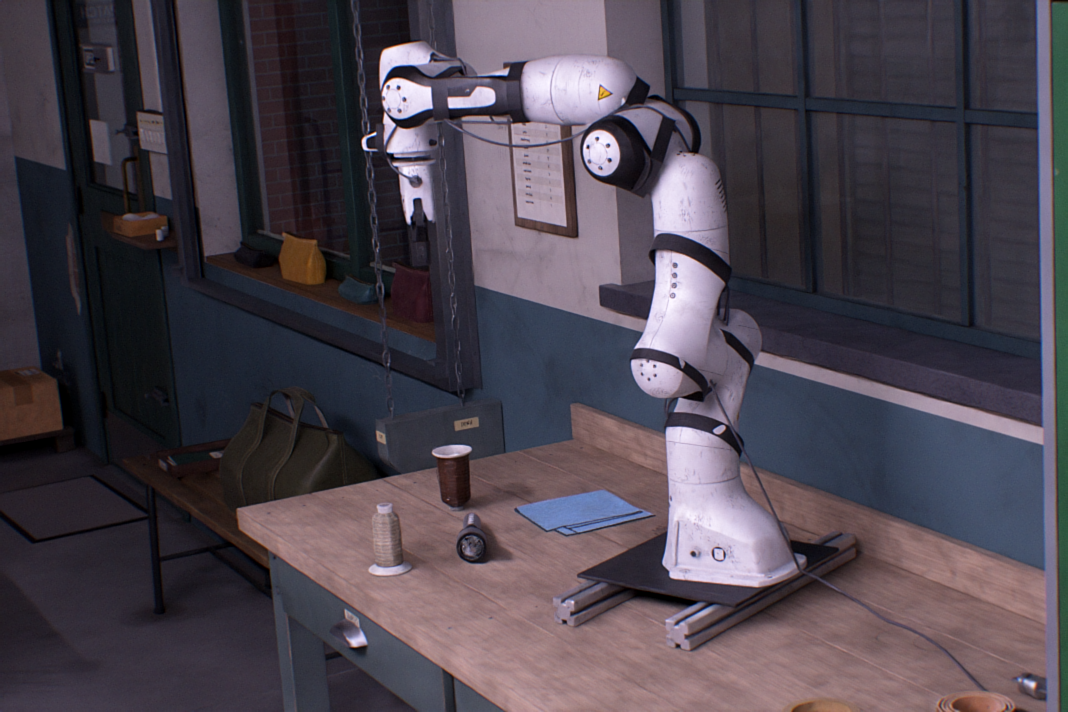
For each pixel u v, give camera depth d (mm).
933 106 3087
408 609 3085
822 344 3187
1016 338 2996
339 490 3779
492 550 3348
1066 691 2153
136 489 7133
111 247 7000
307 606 3539
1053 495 2120
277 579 3687
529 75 3016
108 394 7369
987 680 2644
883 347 3112
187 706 5053
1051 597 2149
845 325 3294
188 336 6349
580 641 2895
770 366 3386
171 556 5769
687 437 2977
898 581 3054
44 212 7781
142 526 6670
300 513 3646
